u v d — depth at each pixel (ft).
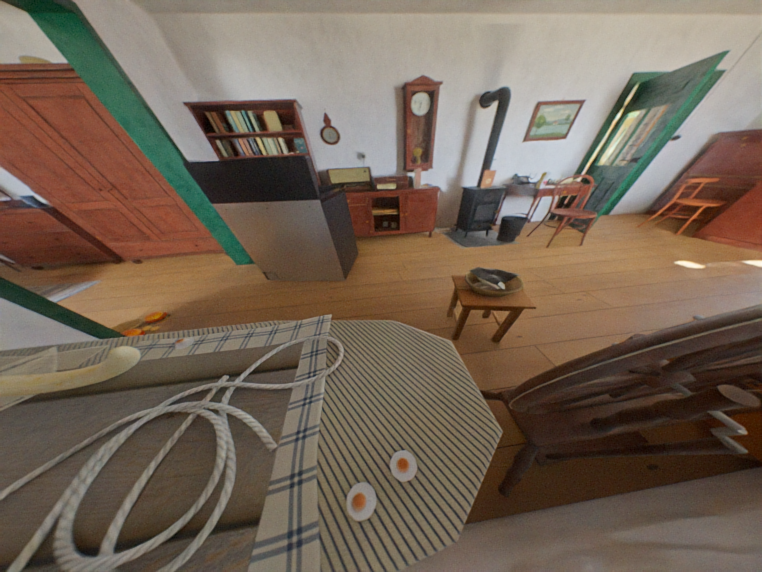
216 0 4.624
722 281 5.294
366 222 8.283
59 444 0.701
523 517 1.918
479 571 1.162
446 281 5.923
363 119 6.851
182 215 6.905
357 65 5.929
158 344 1.101
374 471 0.610
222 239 6.751
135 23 4.510
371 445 0.667
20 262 7.641
